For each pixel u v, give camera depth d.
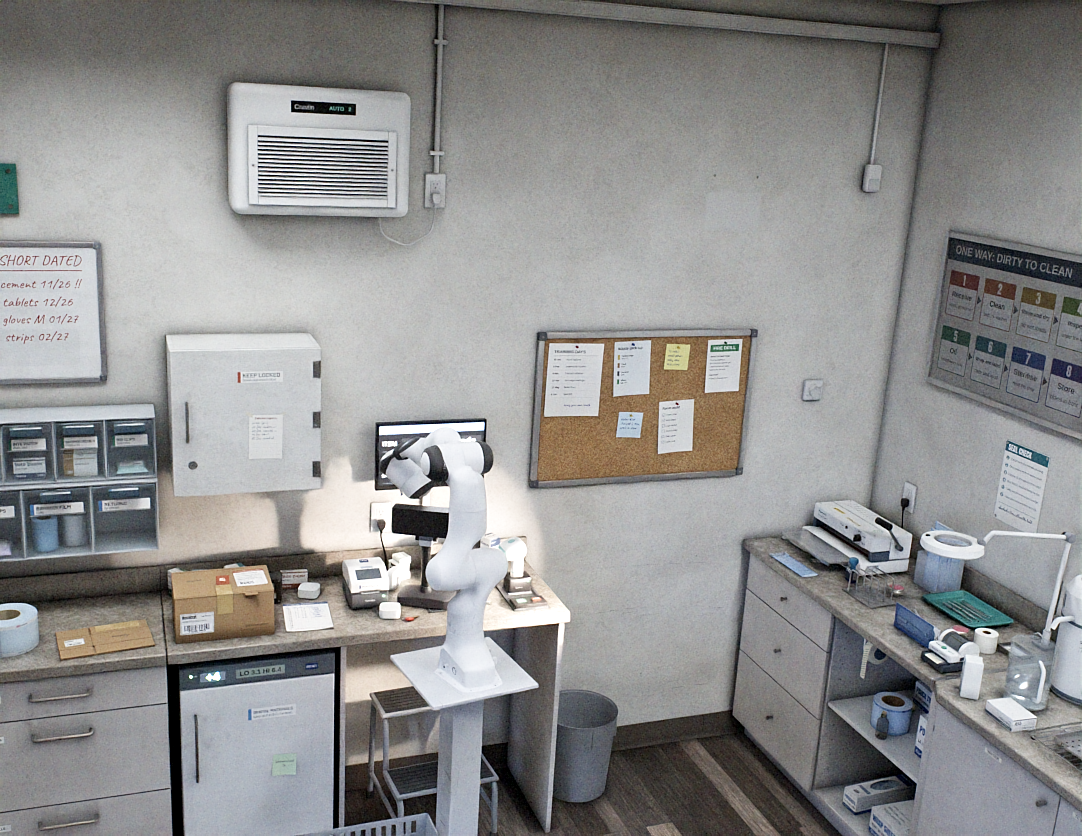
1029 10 3.968
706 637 4.833
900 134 4.492
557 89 3.973
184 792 3.677
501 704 4.574
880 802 4.297
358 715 4.368
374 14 3.699
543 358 4.206
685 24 4.026
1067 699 3.555
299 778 3.804
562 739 4.359
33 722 3.451
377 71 3.751
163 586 3.952
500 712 4.583
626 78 4.048
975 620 4.096
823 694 4.309
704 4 4.072
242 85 3.490
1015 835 3.309
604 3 3.907
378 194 3.694
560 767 4.402
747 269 4.422
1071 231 3.832
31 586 3.799
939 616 4.119
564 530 4.458
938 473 4.511
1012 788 3.313
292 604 3.903
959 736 3.518
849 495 4.888
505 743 4.627
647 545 4.607
